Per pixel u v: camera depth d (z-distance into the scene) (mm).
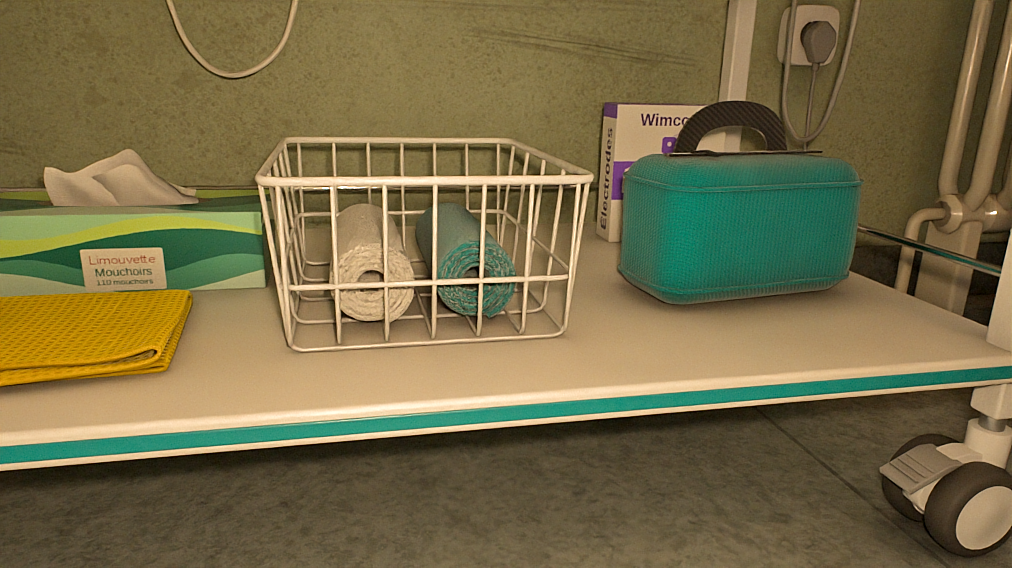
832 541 560
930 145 1121
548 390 436
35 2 802
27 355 435
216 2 842
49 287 577
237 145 893
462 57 923
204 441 391
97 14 819
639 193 591
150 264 589
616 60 969
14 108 827
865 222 1135
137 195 624
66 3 809
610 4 946
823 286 631
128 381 432
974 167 1034
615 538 557
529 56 942
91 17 818
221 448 396
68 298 535
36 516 563
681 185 554
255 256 606
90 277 582
